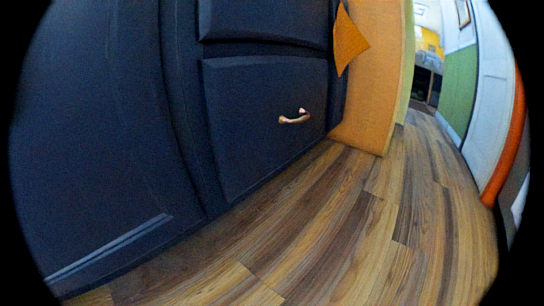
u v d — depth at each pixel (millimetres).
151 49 125
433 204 355
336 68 466
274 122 326
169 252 302
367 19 434
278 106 318
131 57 110
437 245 225
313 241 346
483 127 316
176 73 174
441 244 220
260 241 355
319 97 439
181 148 217
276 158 374
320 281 254
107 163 127
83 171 100
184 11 141
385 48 448
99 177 120
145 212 181
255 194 497
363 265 266
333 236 352
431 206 352
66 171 78
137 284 196
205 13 150
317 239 350
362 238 331
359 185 503
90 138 103
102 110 109
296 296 230
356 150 702
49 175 53
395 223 345
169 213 210
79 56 61
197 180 255
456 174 445
